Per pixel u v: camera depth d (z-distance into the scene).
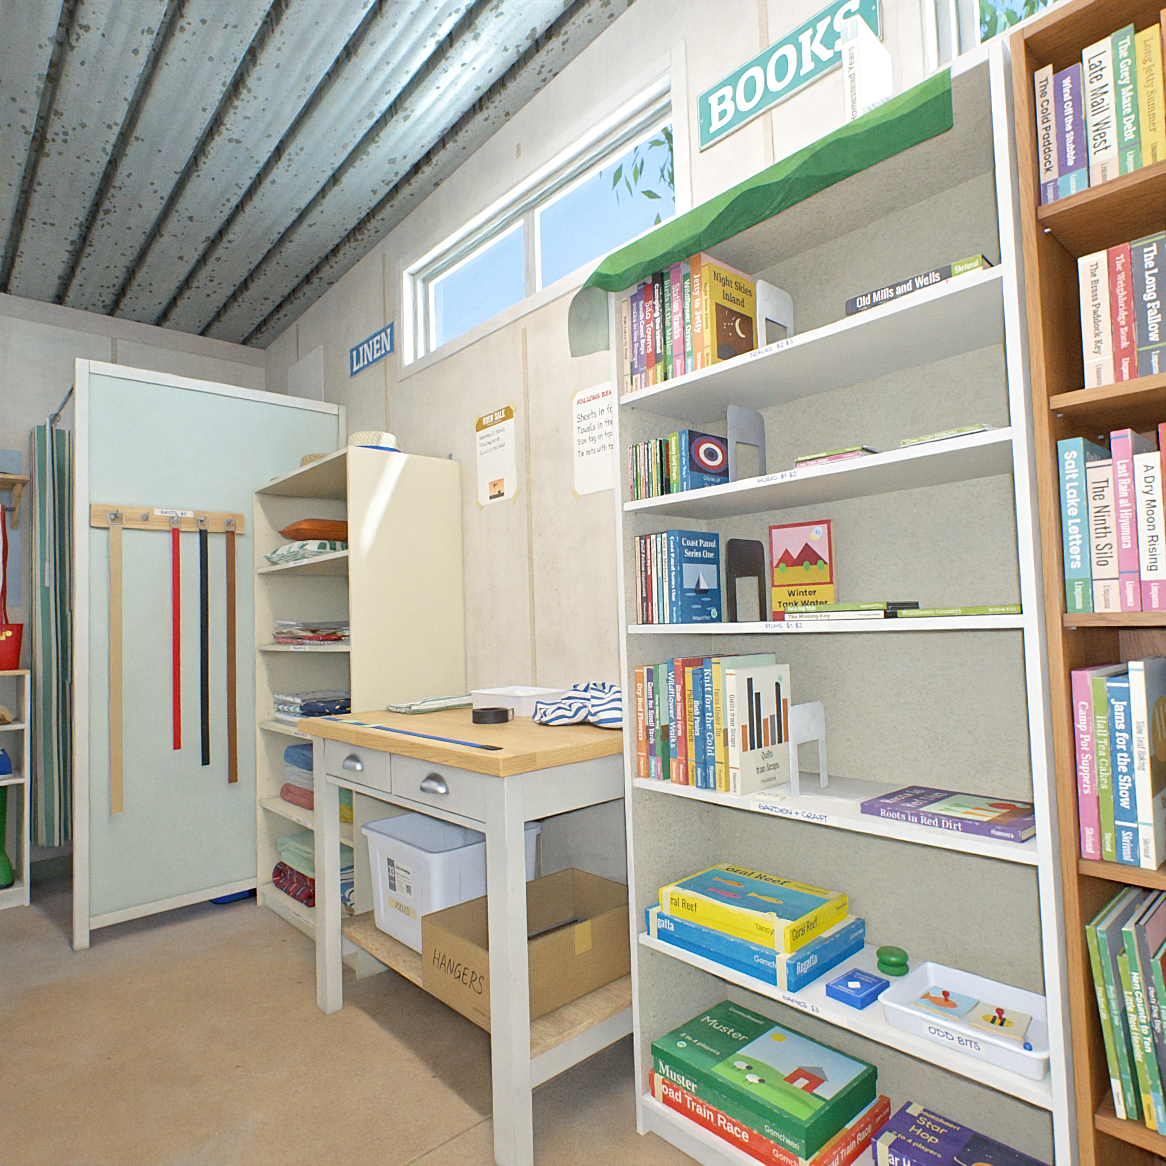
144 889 2.648
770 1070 1.417
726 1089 1.378
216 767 2.830
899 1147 1.268
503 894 1.437
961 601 1.345
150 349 3.649
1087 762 0.970
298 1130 1.566
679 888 1.520
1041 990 1.245
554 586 2.206
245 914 2.779
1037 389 0.997
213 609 2.855
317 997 2.077
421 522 2.461
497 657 2.416
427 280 2.917
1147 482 0.931
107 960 2.421
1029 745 1.262
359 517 2.315
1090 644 1.062
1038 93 1.024
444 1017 2.000
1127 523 0.943
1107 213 0.995
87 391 2.608
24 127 2.296
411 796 1.709
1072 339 1.090
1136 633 1.153
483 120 2.386
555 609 2.202
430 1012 2.028
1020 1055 1.031
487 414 2.469
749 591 1.684
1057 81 1.002
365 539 2.324
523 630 2.315
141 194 2.652
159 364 3.672
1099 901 1.020
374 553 2.342
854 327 1.205
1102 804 0.965
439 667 2.475
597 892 1.959
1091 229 1.036
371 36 2.038
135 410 2.715
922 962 1.296
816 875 1.554
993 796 1.303
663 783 1.498
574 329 1.616
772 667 1.465
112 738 2.572
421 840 2.207
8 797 3.177
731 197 1.362
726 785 1.409
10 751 3.190
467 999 1.577
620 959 1.731
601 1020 1.573
